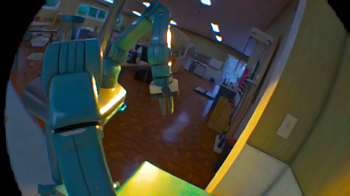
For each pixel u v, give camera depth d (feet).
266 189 2.581
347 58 1.432
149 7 1.864
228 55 36.954
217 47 37.333
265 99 2.396
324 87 1.876
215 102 16.105
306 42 1.780
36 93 1.381
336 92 1.672
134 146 6.666
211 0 11.869
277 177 2.465
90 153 0.469
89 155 0.466
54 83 0.454
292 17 5.327
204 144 9.367
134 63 9.372
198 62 38.883
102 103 1.955
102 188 0.469
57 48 0.470
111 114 2.128
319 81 1.882
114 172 4.926
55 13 17.374
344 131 1.292
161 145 7.585
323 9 1.456
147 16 1.899
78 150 0.449
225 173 2.685
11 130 3.336
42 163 3.464
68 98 0.464
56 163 2.422
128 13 37.526
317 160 1.668
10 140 3.023
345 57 1.490
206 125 12.139
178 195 2.320
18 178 2.382
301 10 1.726
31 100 1.314
